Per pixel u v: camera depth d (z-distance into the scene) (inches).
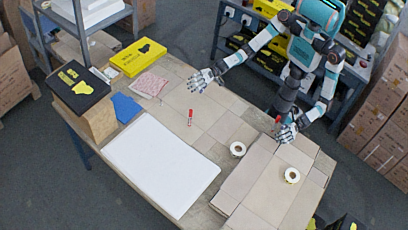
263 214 43.18
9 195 68.46
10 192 69.19
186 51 119.77
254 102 104.72
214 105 59.19
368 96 76.53
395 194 83.25
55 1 61.46
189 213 43.87
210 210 44.58
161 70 64.35
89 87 46.73
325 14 46.54
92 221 69.45
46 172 76.34
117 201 74.57
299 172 48.95
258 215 43.01
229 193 45.16
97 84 47.37
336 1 48.42
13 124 85.40
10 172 73.49
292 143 53.07
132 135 51.21
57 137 85.04
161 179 46.29
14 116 87.70
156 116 55.68
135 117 55.04
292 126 50.24
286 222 42.46
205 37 128.23
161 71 64.13
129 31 125.18
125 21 122.09
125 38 122.23
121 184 78.13
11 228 61.93
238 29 124.71
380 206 79.85
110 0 61.92
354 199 81.52
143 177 46.10
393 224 74.92
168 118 55.70
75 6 49.04
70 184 75.40
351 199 81.49
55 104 54.76
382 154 83.67
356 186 84.93
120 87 59.77
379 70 75.32
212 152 51.88
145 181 45.68
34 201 69.43
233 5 91.74
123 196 75.83
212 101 59.85
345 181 86.01
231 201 44.26
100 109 45.62
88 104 44.52
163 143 50.90
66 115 53.30
